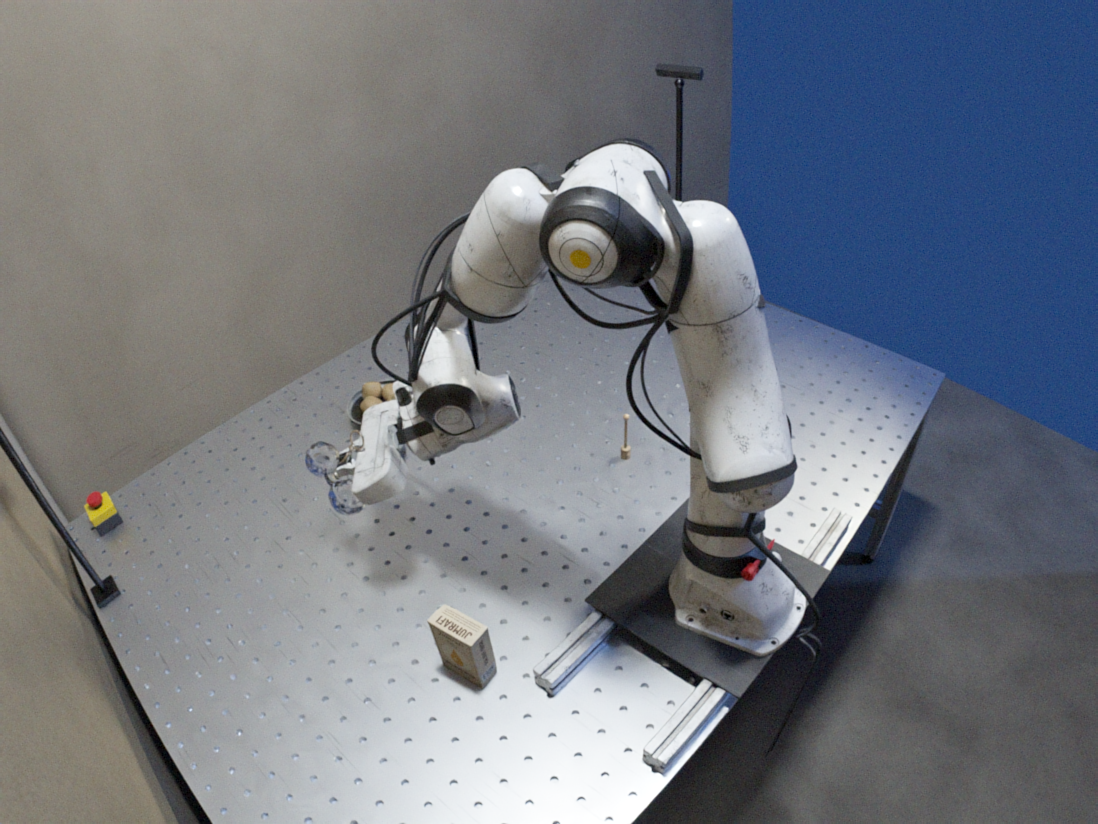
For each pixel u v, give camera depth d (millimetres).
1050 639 1608
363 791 840
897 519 2080
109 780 718
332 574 1172
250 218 1668
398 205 1999
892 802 1333
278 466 1415
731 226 655
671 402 1508
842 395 1488
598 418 1479
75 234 1318
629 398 811
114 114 1265
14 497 1087
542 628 1064
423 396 927
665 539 1137
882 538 1878
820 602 1861
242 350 1819
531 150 2278
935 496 2141
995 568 1855
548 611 1091
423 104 1894
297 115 1629
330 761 878
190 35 1308
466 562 1183
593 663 1006
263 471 1404
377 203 1943
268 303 1821
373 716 943
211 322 1710
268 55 1483
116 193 1357
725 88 2911
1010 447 2292
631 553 1177
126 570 1177
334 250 1907
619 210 608
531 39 2051
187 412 1759
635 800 819
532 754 887
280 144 1634
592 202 604
